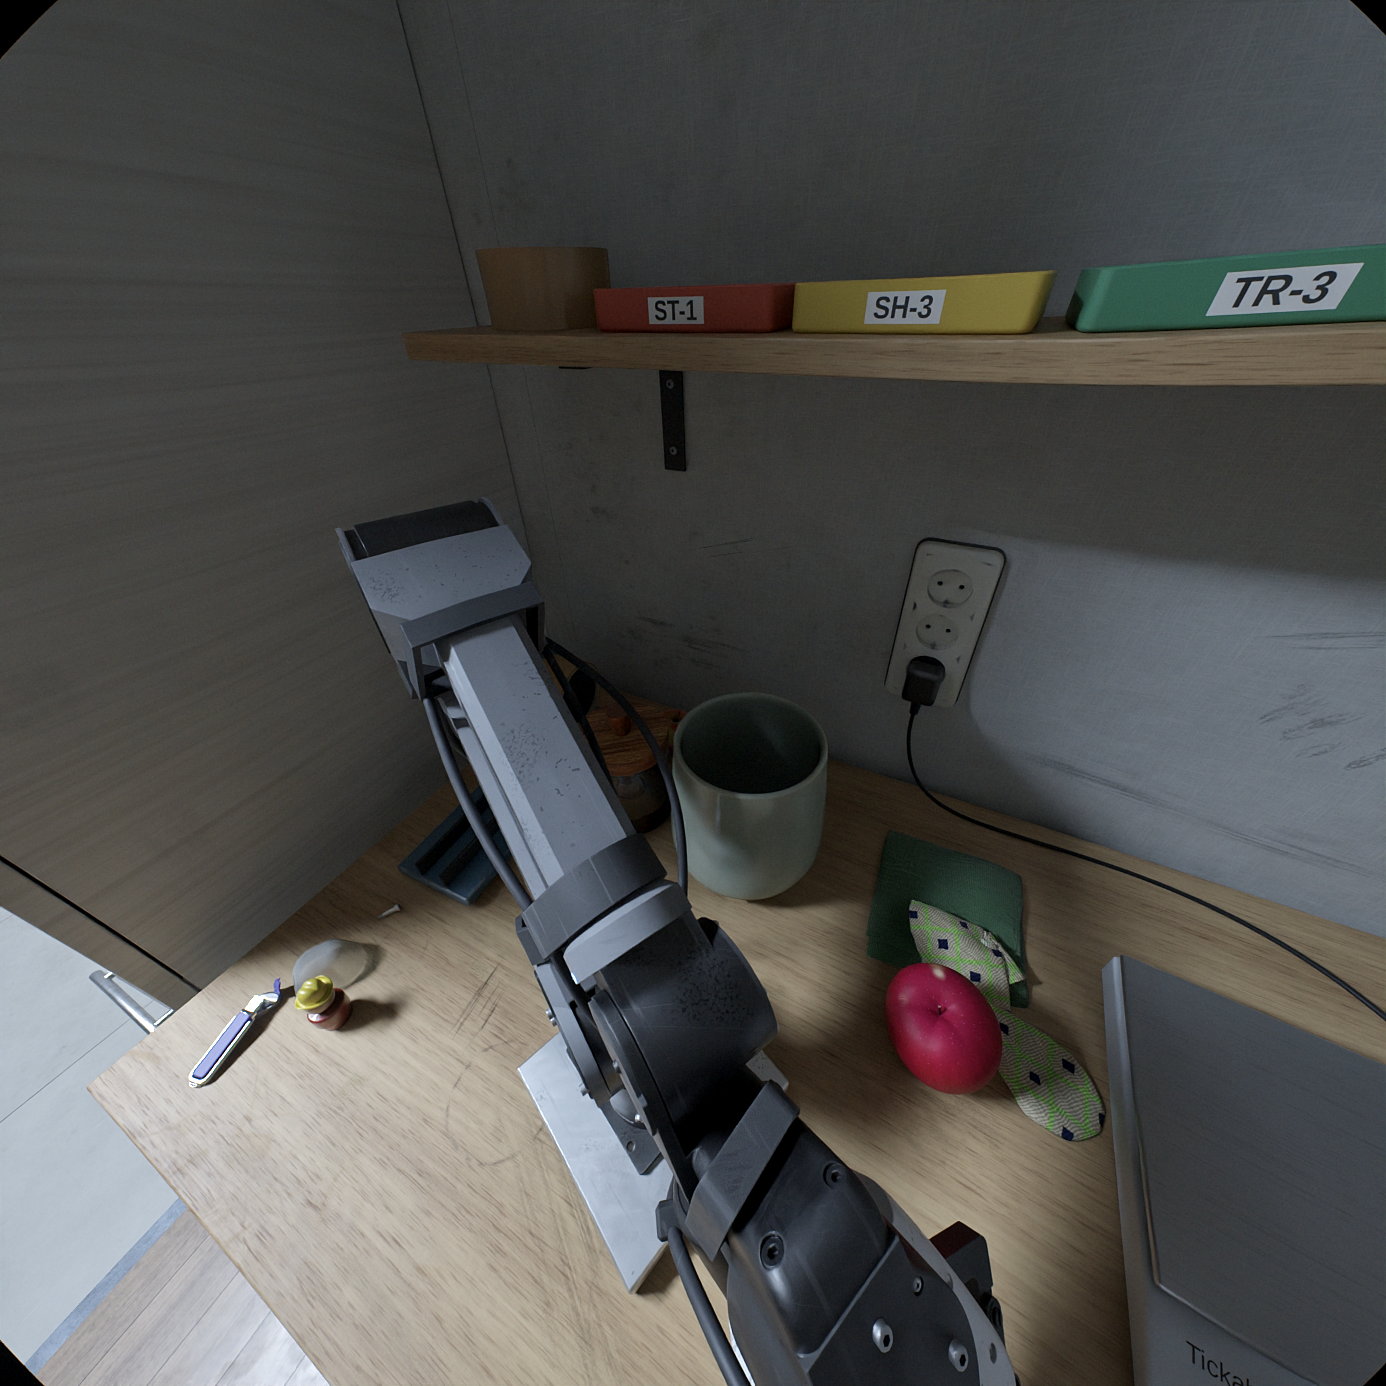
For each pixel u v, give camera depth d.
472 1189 0.354
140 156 0.344
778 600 0.588
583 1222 0.341
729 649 0.661
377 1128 0.381
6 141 0.302
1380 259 0.213
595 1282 0.322
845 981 0.451
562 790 0.229
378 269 0.471
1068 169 0.325
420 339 0.408
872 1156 0.362
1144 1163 0.330
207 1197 0.359
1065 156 0.323
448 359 0.406
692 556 0.608
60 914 0.405
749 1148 0.170
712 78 0.376
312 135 0.413
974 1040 0.356
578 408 0.569
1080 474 0.401
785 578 0.568
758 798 0.405
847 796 0.612
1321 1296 0.291
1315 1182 0.325
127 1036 1.216
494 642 0.252
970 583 0.480
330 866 0.583
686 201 0.420
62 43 0.308
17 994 1.302
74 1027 1.238
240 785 0.482
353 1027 0.432
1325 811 0.455
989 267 0.362
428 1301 0.319
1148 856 0.552
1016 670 0.507
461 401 0.573
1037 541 0.438
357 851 0.608
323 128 0.418
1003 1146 0.365
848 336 0.290
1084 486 0.404
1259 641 0.409
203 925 0.488
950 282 0.268
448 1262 0.330
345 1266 0.332
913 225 0.367
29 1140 1.083
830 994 0.443
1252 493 0.366
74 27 0.310
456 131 0.473
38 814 0.379
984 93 0.324
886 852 0.545
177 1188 0.364
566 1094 0.378
